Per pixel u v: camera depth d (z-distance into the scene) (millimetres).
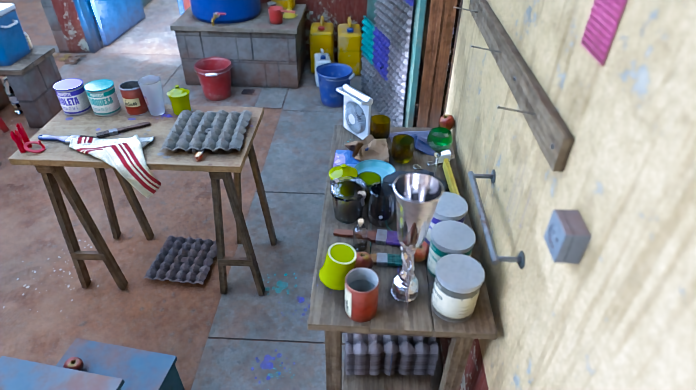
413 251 1116
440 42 2840
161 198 2780
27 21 5221
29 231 2545
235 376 1880
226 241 2499
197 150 1782
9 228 2562
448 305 1116
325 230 1406
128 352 1699
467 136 1628
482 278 1091
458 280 1085
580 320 757
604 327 683
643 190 601
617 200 661
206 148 1795
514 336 1070
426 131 1866
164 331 2053
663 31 572
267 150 3202
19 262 2365
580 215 769
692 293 506
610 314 669
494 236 1258
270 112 3626
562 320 824
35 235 2521
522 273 1033
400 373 1589
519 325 1040
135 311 2135
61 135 1858
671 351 537
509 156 1154
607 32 699
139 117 1978
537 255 950
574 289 782
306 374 1890
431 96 3061
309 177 2948
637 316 604
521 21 1102
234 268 2337
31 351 1968
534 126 938
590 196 739
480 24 1417
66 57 4433
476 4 1478
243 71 3877
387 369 1566
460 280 1085
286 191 2833
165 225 2594
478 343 1381
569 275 803
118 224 2483
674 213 540
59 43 4465
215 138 1806
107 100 1948
